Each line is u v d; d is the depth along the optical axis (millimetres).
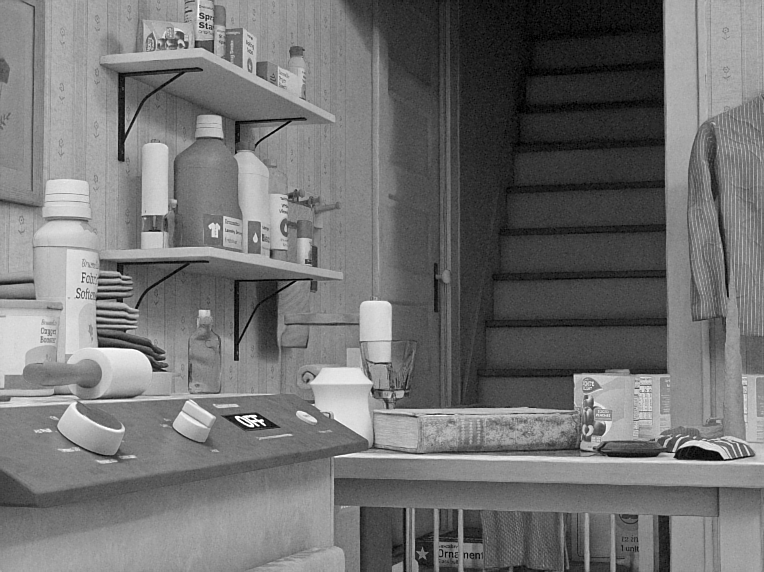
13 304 1515
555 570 3750
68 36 2636
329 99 4017
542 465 1732
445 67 5251
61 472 1041
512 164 6256
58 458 1066
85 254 1696
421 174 5035
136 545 1213
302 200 3745
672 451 1830
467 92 5567
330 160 4016
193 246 2799
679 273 3679
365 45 4341
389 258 4650
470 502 1804
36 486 989
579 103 6480
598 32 6583
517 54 6486
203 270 3024
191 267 2935
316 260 3689
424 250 5055
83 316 1696
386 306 2276
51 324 1553
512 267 5978
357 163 4246
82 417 1117
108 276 2119
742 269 3405
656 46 6523
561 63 6654
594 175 6167
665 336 5501
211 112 3244
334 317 2320
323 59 3975
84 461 1090
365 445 1671
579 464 1718
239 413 1483
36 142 2489
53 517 1085
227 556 1395
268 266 2925
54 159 2580
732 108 3448
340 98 4108
